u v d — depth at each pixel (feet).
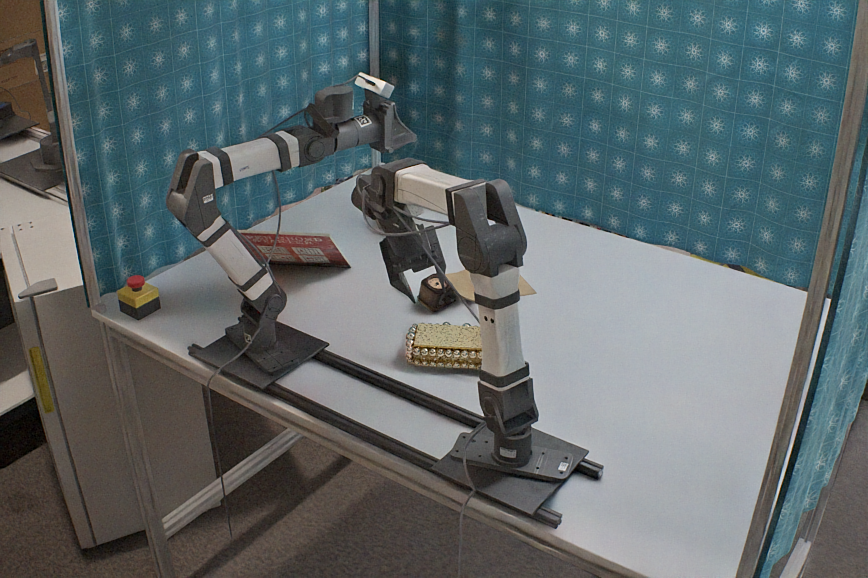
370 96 5.837
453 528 8.935
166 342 6.315
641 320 6.634
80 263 6.535
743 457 5.280
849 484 9.403
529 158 8.110
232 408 10.584
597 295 6.946
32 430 10.086
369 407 5.707
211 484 8.360
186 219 5.212
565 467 5.038
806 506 4.835
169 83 6.758
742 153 6.963
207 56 6.955
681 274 7.250
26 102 16.144
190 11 6.715
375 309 6.739
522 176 8.230
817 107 6.446
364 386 5.901
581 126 7.729
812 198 6.746
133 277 6.589
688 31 6.829
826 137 6.502
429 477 5.143
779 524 4.051
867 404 10.669
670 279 7.176
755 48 6.555
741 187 7.095
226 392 6.065
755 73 6.643
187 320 6.575
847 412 4.791
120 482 8.340
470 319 6.629
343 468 9.703
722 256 7.403
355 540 8.769
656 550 4.634
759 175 6.987
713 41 6.710
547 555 8.613
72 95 6.096
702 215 7.355
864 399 10.684
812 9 6.172
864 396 10.669
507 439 4.963
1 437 9.942
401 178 5.011
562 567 8.473
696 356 6.225
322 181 8.676
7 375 9.699
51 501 9.060
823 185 6.668
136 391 8.031
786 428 3.688
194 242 7.493
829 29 6.167
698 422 5.582
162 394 8.185
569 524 4.814
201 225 5.291
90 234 6.602
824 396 4.002
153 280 7.090
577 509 4.915
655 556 4.596
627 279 7.168
